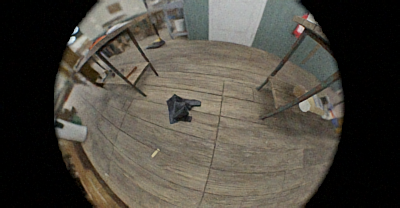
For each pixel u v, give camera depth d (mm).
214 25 1121
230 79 916
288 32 656
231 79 916
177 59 1182
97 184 338
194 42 1436
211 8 824
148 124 751
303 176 317
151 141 675
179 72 1033
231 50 1218
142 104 863
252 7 618
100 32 1313
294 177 356
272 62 1065
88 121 841
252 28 947
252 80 894
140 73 722
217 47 1279
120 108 874
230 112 743
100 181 417
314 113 369
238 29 1067
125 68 841
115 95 1004
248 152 575
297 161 423
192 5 815
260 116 692
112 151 622
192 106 799
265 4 480
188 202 425
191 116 728
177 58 1196
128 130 733
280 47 990
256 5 560
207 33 1306
